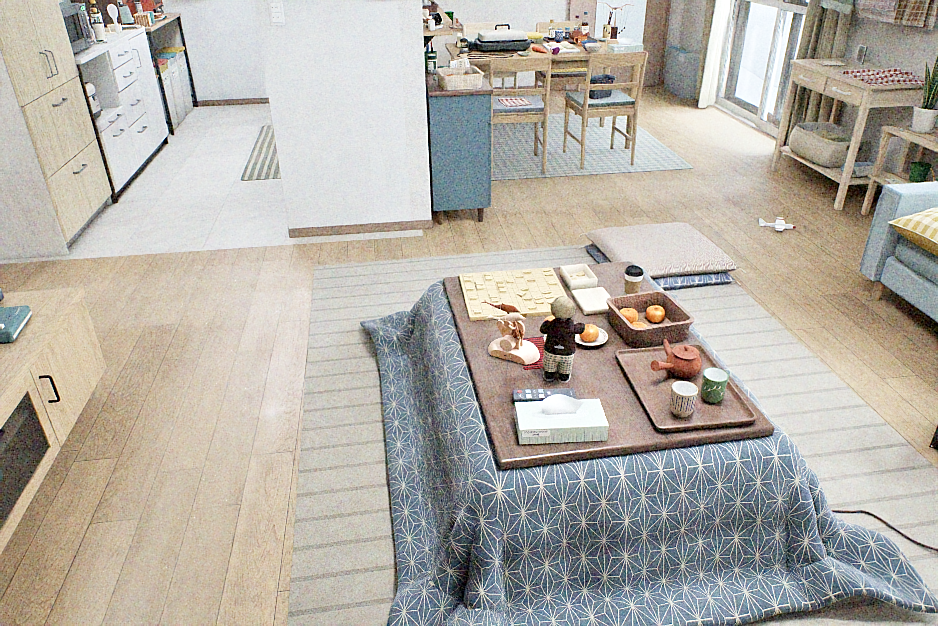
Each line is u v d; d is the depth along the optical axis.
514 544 1.740
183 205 4.491
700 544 1.837
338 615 1.831
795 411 2.541
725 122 6.020
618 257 3.383
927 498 2.157
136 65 5.062
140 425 2.540
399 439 2.384
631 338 2.183
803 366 2.790
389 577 1.934
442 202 4.039
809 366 2.789
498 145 5.522
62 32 3.956
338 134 3.755
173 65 6.160
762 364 2.807
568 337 1.959
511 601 1.772
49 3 3.823
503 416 1.902
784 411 2.542
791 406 2.567
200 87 6.782
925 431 2.438
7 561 2.009
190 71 6.663
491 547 1.714
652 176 4.827
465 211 4.317
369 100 3.688
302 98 3.639
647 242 3.517
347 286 3.460
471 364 2.126
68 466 2.355
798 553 1.848
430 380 2.350
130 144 4.813
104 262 3.760
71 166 3.938
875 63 4.382
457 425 1.985
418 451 2.309
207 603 1.874
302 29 3.476
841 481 2.228
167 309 3.294
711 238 3.900
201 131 6.052
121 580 1.944
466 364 2.179
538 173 4.911
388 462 2.292
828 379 2.710
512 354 2.118
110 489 2.257
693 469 1.787
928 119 3.760
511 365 2.116
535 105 4.796
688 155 5.227
